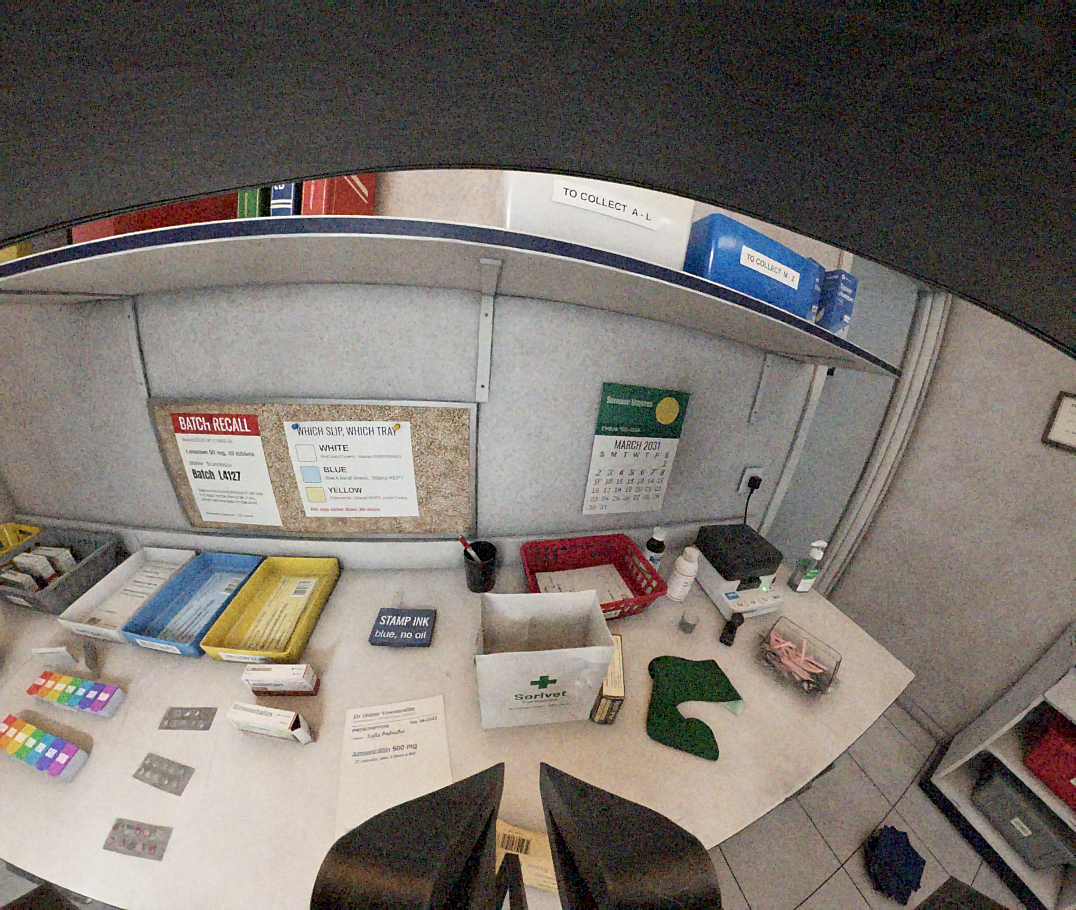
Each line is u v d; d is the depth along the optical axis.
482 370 0.517
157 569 0.404
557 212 0.262
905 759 0.697
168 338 0.335
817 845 0.521
